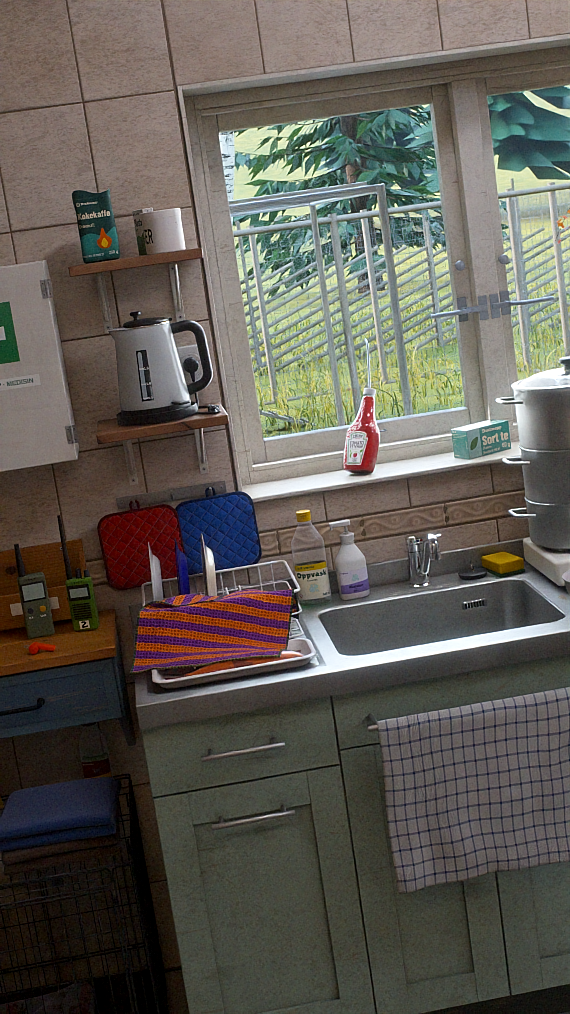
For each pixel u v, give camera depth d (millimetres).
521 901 2995
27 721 3075
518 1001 3118
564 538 3185
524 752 2839
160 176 3215
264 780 2875
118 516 3306
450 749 2816
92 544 3346
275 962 2958
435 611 3330
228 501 3337
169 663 2954
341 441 3599
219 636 3000
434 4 3222
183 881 2892
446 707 2895
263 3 3176
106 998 3339
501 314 3592
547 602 3128
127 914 3523
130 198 3215
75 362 3266
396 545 3439
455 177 3516
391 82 3405
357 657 2906
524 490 3457
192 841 2879
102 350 3268
